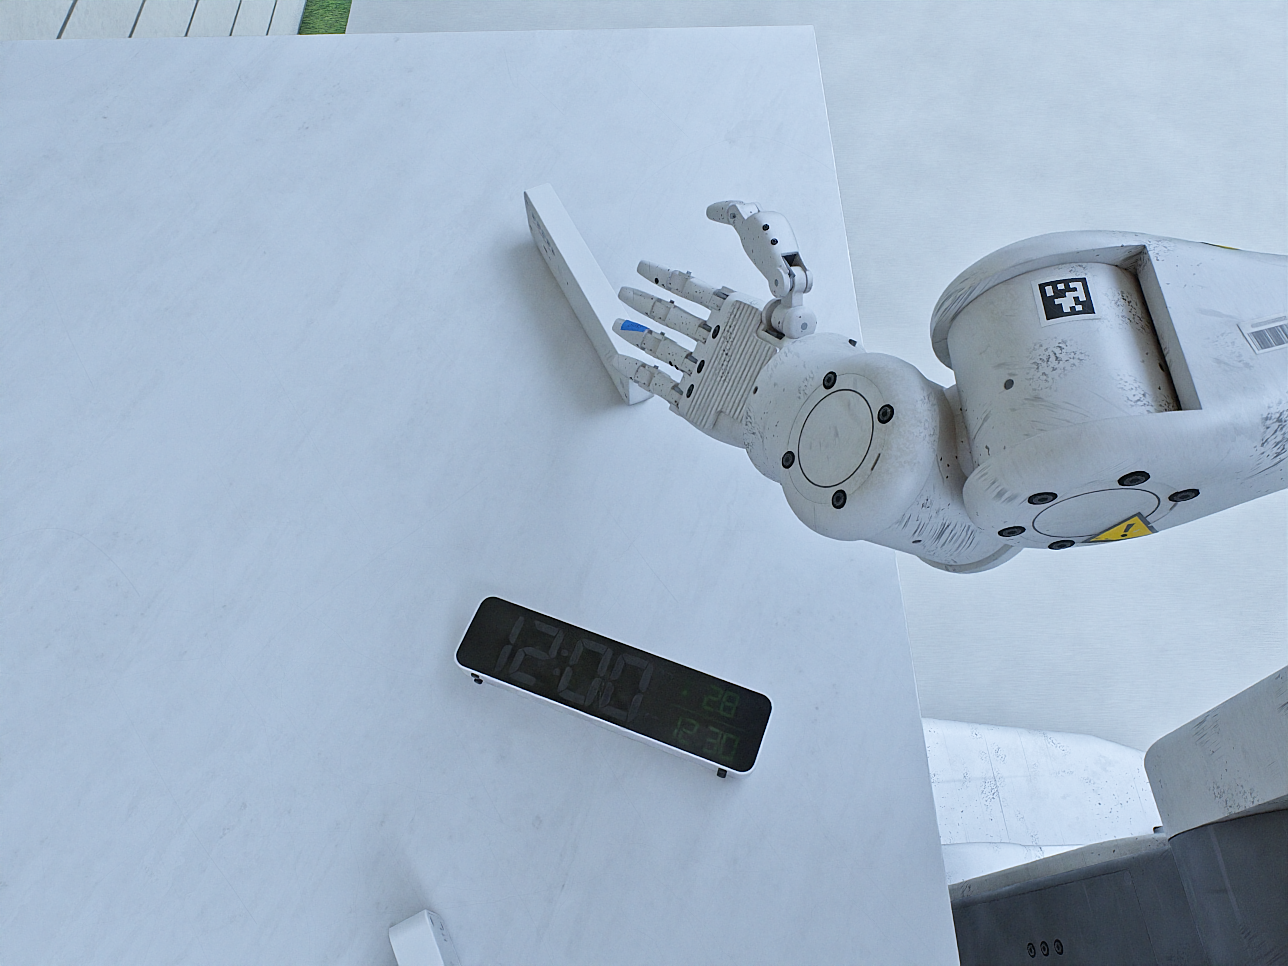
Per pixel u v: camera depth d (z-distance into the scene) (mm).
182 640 612
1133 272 344
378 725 583
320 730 582
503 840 549
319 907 533
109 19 1392
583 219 788
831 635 607
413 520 652
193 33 1655
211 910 533
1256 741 377
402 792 563
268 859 546
